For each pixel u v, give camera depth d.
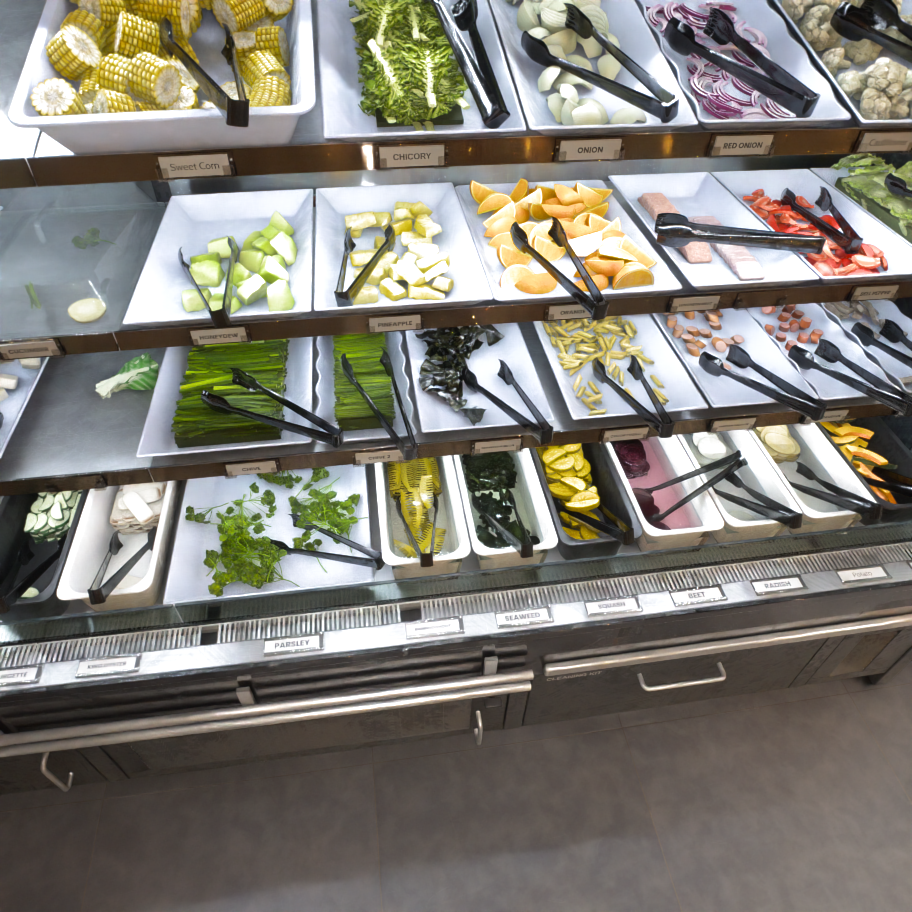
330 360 1.293
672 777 1.494
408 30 0.885
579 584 1.265
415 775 1.490
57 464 1.091
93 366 1.282
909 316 1.425
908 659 1.546
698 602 1.225
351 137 0.767
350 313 1.015
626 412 1.199
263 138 0.771
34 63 0.740
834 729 1.576
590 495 1.324
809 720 1.592
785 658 1.441
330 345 1.329
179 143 0.762
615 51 0.856
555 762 1.515
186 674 1.115
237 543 1.206
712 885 1.341
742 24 0.979
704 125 0.835
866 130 0.873
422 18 0.921
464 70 0.792
